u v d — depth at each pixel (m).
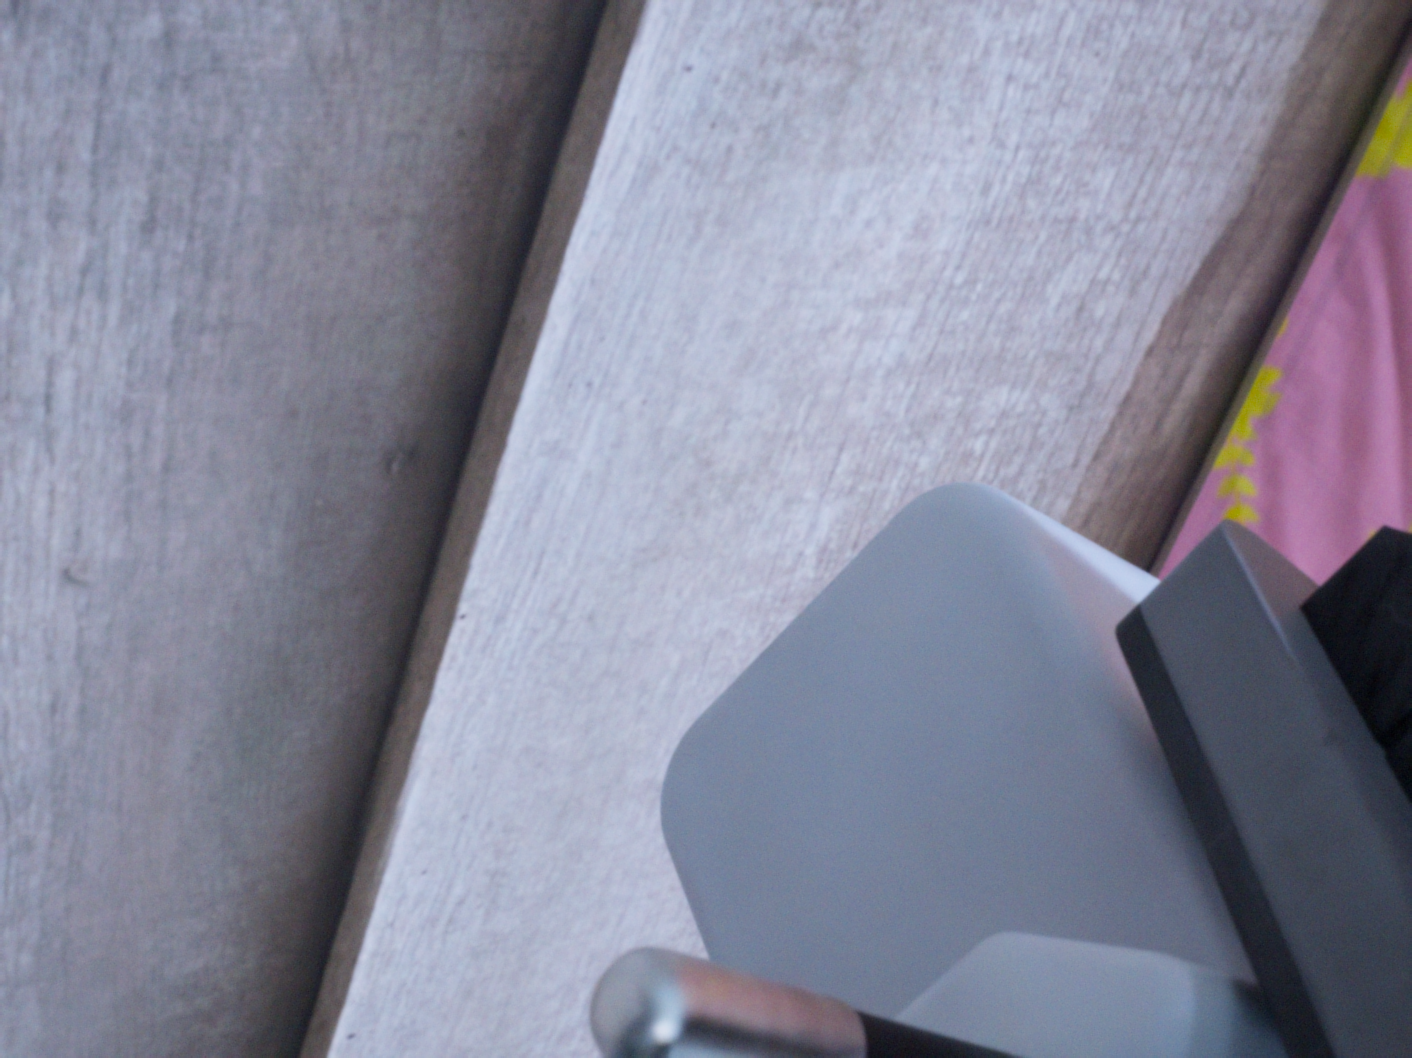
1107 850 0.096
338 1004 0.531
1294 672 0.080
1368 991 0.067
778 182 0.449
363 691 0.468
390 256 0.400
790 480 0.512
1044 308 0.532
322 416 0.414
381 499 0.436
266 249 0.382
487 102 0.392
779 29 0.423
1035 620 0.104
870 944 0.105
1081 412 0.569
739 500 0.506
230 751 0.454
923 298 0.501
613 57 0.403
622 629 0.509
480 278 0.417
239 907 0.486
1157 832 0.094
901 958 0.103
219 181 0.367
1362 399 0.586
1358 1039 0.066
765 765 0.115
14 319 0.359
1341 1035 0.067
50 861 0.441
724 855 0.115
